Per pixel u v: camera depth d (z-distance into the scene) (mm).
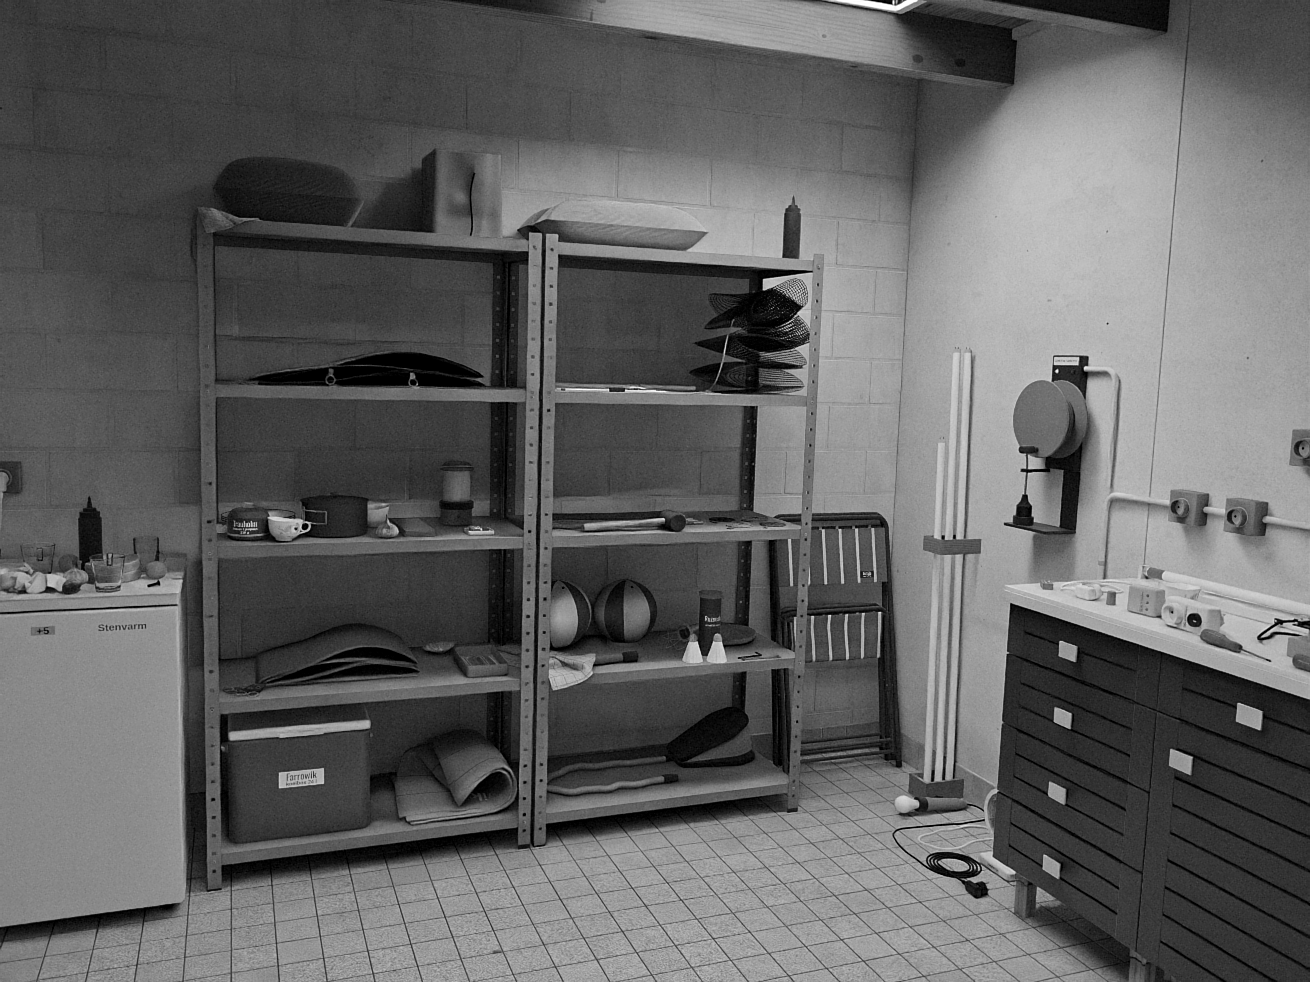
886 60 3254
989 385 3553
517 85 3391
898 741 3964
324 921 2768
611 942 2710
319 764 3020
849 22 3196
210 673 3114
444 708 3538
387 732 3480
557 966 2597
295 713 3091
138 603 2625
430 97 3301
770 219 3754
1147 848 2413
